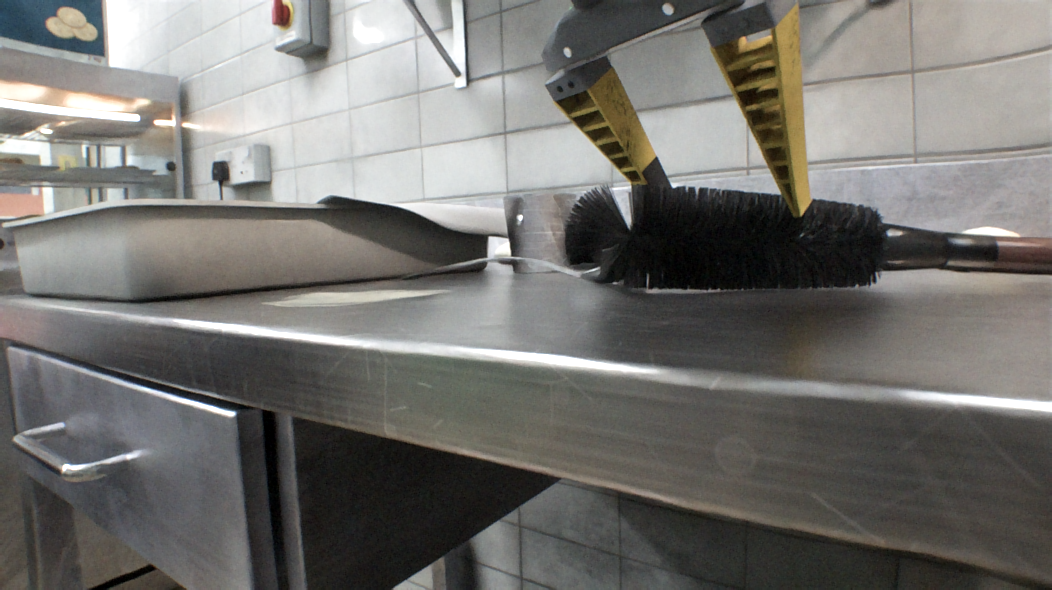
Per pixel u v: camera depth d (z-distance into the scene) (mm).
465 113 1079
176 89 1601
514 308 313
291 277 537
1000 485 119
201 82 1593
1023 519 118
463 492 411
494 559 1142
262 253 512
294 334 259
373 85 1208
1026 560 118
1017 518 118
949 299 282
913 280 395
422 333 236
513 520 1105
